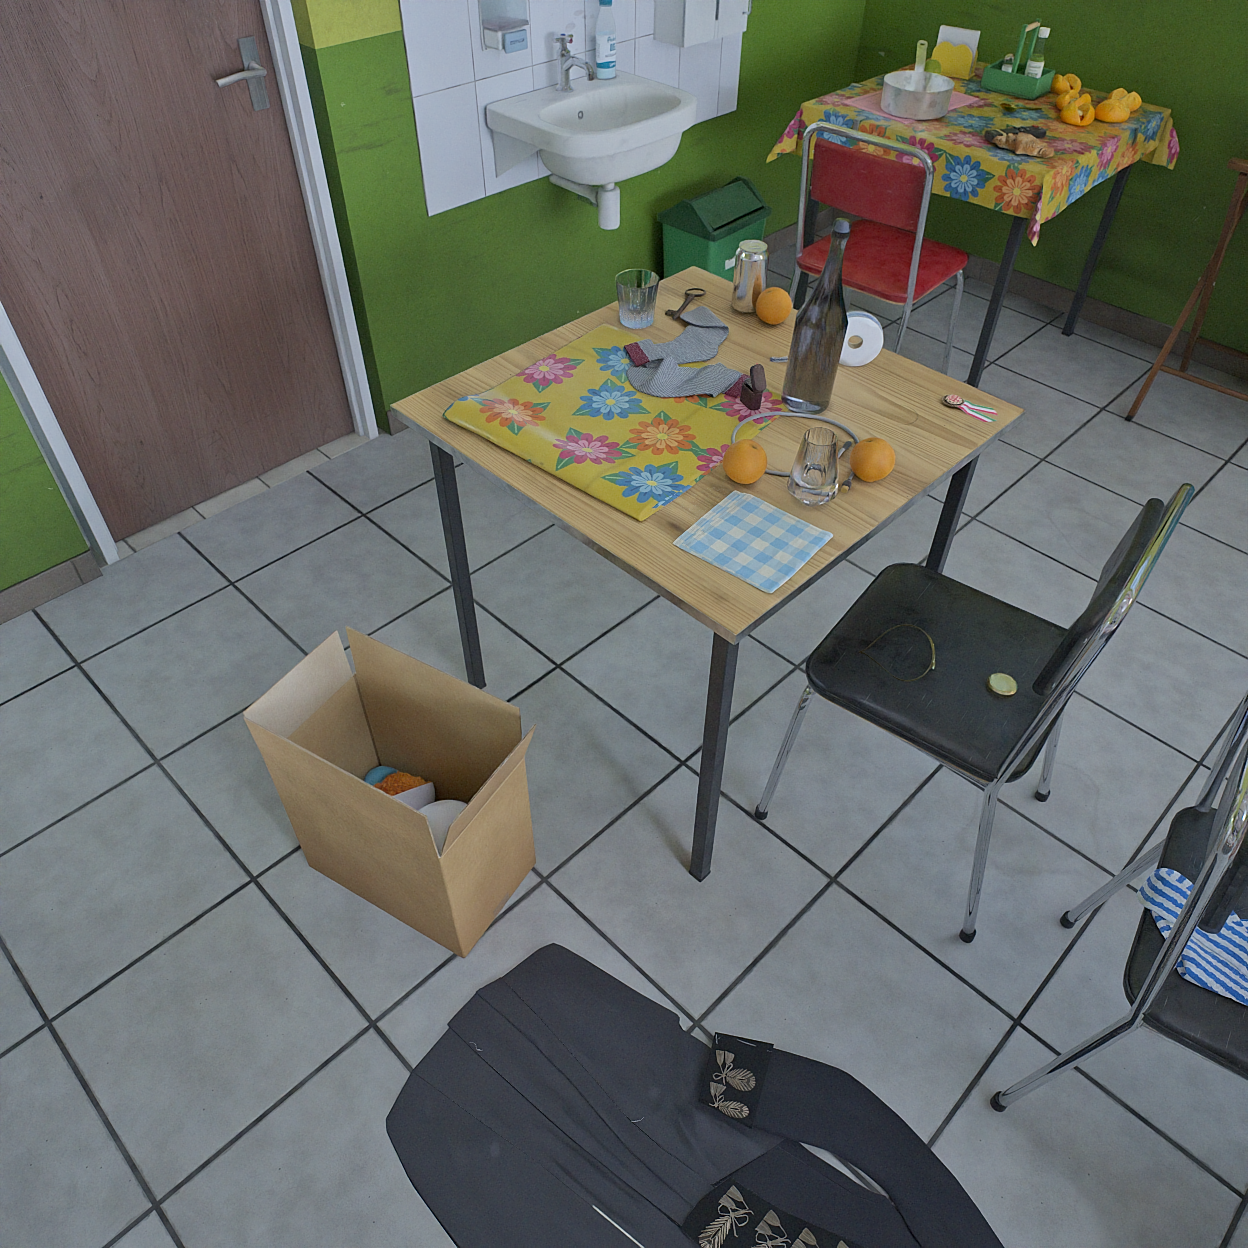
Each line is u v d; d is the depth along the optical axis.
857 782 2.064
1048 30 2.879
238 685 2.235
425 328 2.846
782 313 1.895
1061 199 2.651
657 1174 1.518
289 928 1.811
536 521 2.671
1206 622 2.423
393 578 2.500
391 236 2.606
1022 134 2.610
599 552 1.461
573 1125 1.563
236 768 2.069
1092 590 2.501
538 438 1.605
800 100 3.542
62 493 2.445
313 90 2.306
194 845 1.934
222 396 2.582
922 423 1.690
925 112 2.789
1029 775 2.082
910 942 1.807
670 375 1.754
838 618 2.416
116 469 2.472
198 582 2.480
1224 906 1.109
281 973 1.749
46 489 2.283
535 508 1.531
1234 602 2.476
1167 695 2.249
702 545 1.443
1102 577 1.557
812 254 2.844
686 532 1.466
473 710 1.666
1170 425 3.052
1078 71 3.146
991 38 3.282
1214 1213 1.493
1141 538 1.421
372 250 2.586
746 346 1.871
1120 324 3.452
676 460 1.597
